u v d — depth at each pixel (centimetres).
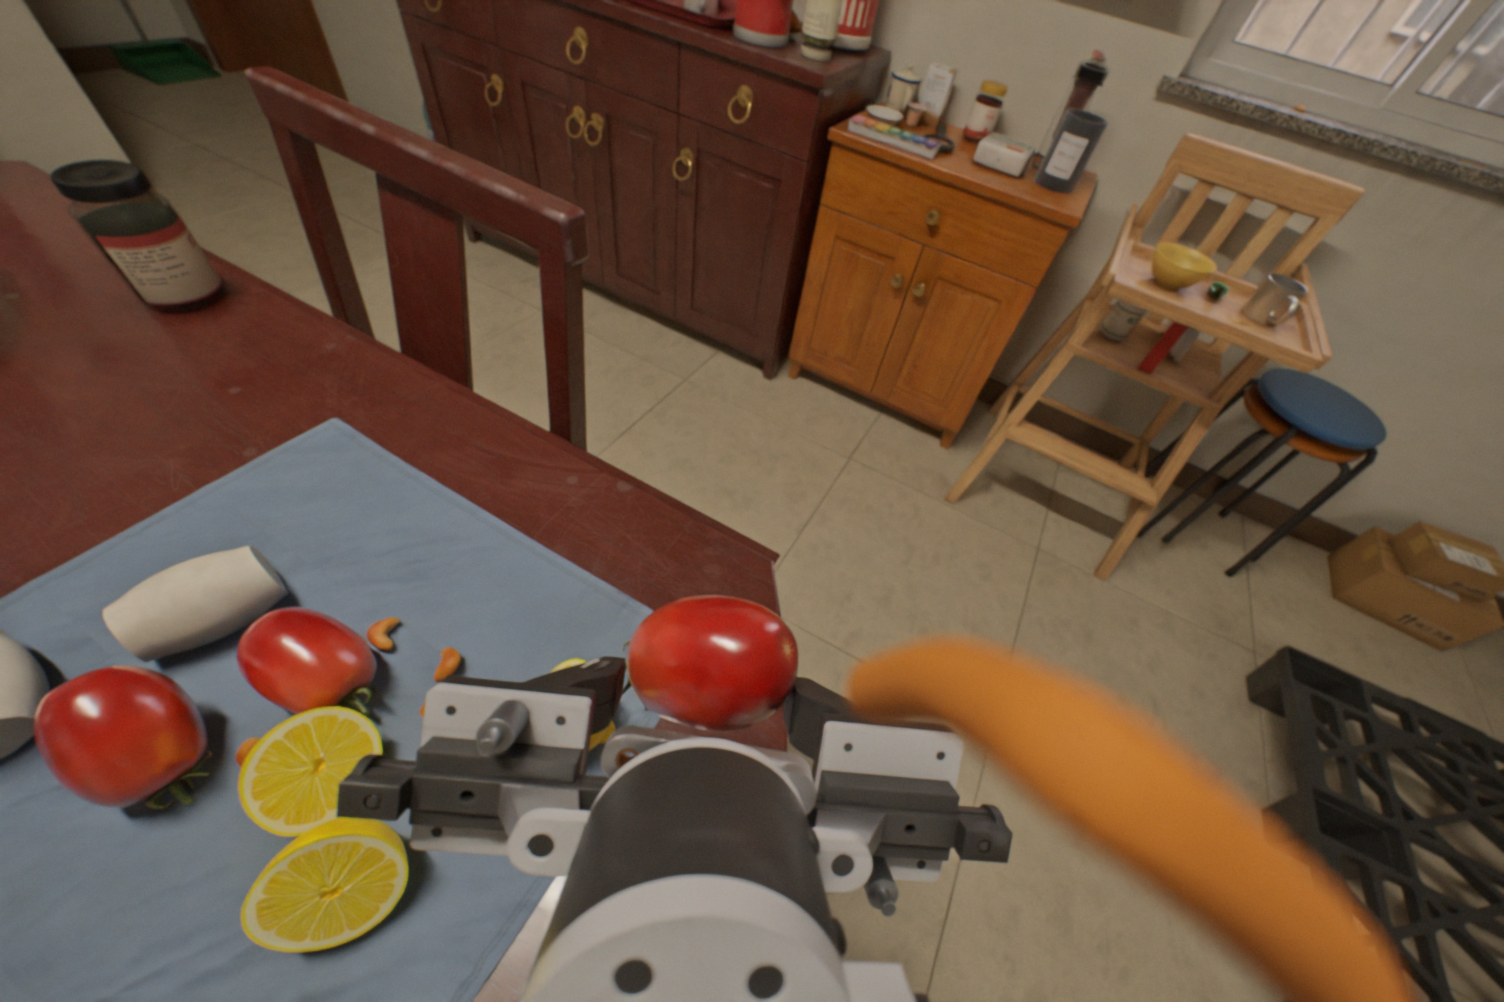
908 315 154.2
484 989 28.6
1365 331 140.1
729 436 167.7
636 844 10.0
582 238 52.0
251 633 32.8
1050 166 126.1
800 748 21.4
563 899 9.9
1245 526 179.5
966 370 157.4
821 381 192.5
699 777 11.8
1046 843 108.8
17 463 43.1
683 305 181.5
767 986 8.5
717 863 9.3
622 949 8.1
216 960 27.7
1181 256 111.3
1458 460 148.1
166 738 29.5
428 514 45.9
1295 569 170.3
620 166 159.7
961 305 146.0
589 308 198.0
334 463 47.6
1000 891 102.3
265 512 43.7
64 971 26.6
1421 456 151.3
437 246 60.4
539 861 12.9
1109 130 138.2
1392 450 153.4
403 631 39.5
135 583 38.7
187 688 35.0
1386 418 149.5
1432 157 115.6
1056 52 133.6
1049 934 99.2
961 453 179.9
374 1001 27.6
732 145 140.7
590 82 147.5
